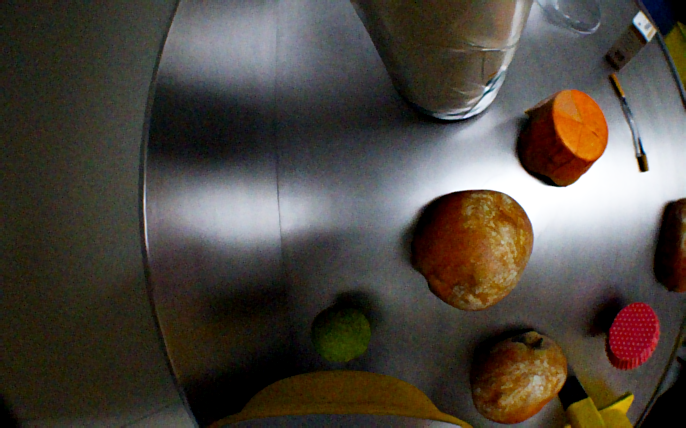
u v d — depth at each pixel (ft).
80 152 0.314
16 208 0.167
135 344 0.364
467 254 0.439
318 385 0.195
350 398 0.166
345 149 0.791
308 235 0.842
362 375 0.221
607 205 0.395
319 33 0.856
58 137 0.260
